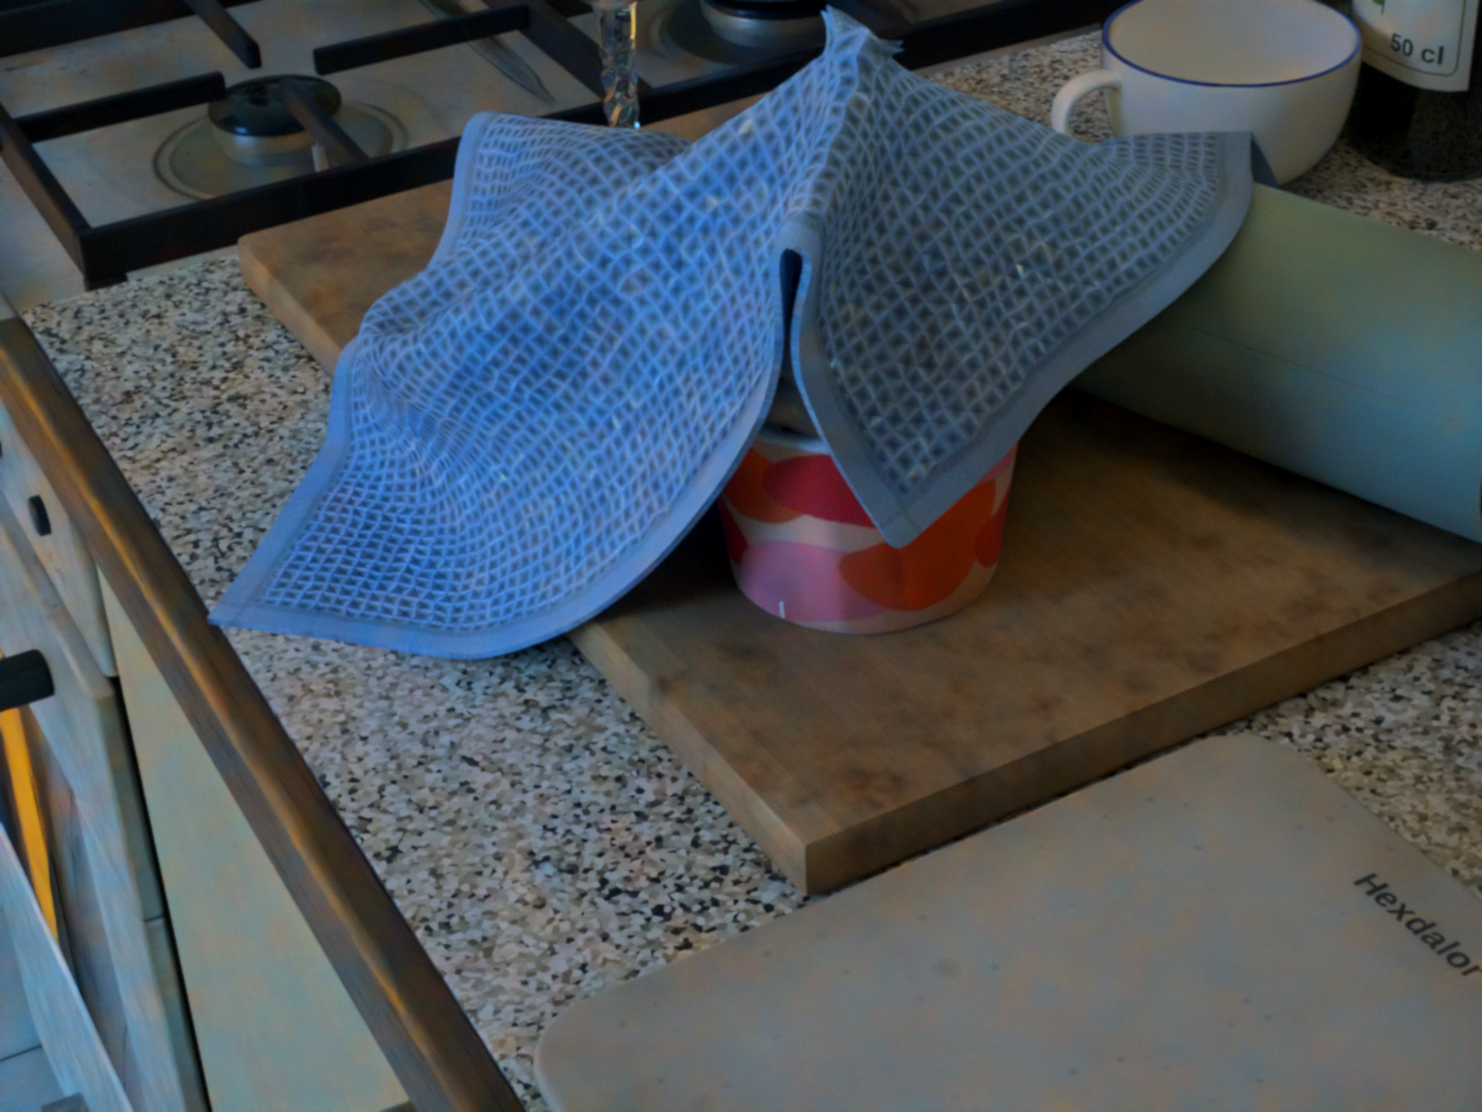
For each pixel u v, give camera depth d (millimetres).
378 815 696
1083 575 741
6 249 1074
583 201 793
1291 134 940
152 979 1130
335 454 845
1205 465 787
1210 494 773
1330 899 627
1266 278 741
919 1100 578
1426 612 733
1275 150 943
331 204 1030
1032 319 691
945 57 1138
